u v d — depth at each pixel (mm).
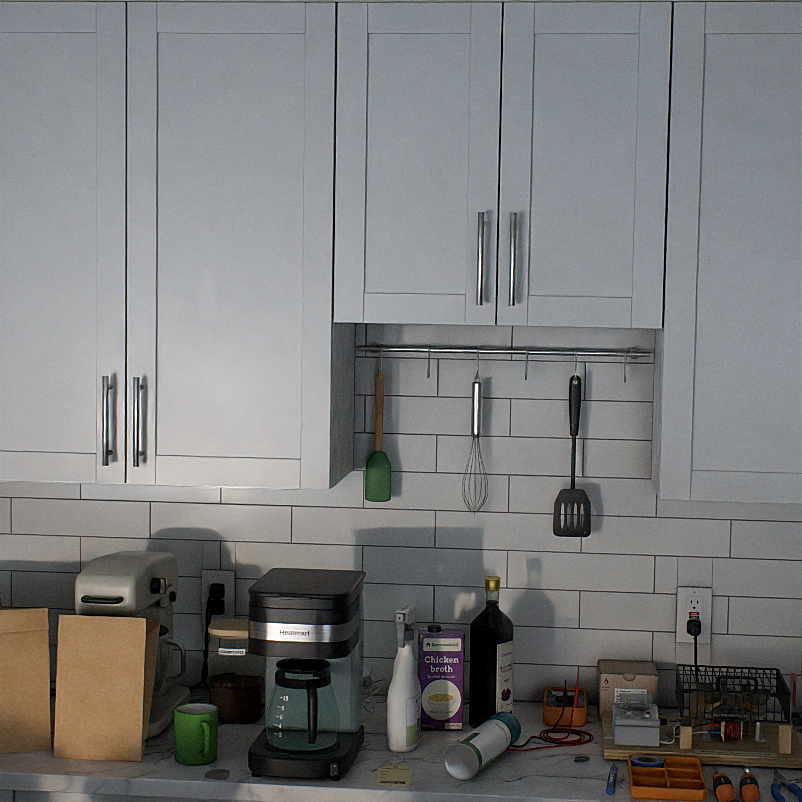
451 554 3565
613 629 3543
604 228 3163
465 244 3192
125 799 3058
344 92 3184
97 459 3291
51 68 3248
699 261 3150
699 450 3177
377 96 3188
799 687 3511
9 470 3312
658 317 3157
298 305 3235
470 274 3187
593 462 3518
